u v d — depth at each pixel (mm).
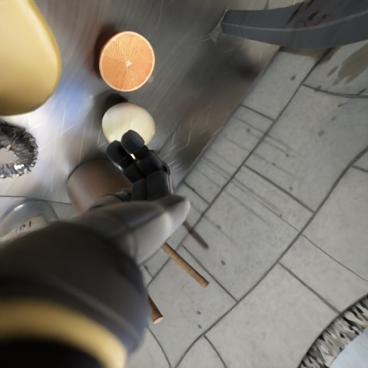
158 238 86
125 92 293
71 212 357
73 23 200
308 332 265
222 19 320
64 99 232
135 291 59
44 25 90
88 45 214
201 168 395
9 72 91
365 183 265
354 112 289
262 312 292
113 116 257
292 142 326
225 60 401
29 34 89
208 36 327
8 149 197
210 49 352
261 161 344
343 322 255
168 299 372
